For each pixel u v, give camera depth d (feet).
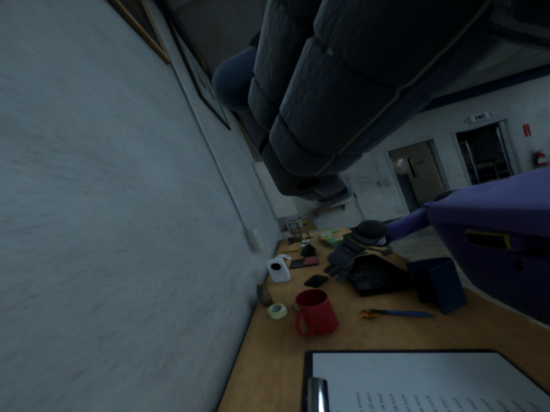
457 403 0.754
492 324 1.079
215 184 2.336
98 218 0.825
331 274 1.607
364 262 2.360
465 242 1.699
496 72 9.945
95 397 0.596
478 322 1.114
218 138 3.389
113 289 0.770
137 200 1.071
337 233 4.430
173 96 2.179
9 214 0.577
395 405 0.798
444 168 11.992
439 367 0.906
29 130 0.712
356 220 13.325
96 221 0.812
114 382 0.655
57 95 0.870
